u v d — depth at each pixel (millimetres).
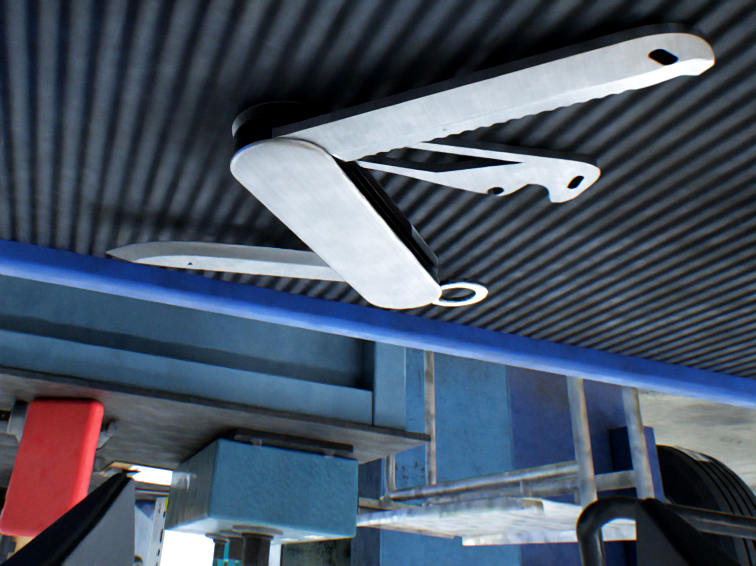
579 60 130
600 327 256
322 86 153
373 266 199
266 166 158
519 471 1375
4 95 168
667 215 184
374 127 148
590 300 236
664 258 205
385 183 185
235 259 215
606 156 164
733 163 162
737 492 3290
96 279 245
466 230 202
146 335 977
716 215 182
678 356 274
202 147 179
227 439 1002
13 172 200
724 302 227
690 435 4647
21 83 163
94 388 870
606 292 229
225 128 170
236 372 929
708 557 80
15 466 901
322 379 1006
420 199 190
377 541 2723
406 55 141
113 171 194
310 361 1014
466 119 145
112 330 969
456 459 2922
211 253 213
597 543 1038
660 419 4387
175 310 1003
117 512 96
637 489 1250
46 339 892
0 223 231
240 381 925
